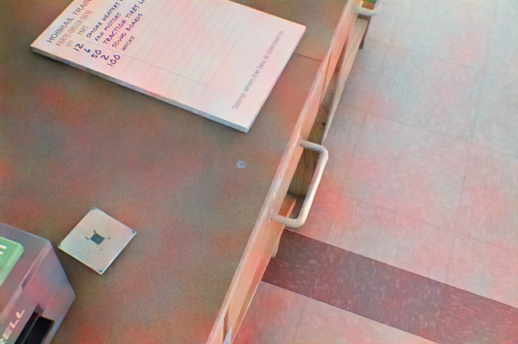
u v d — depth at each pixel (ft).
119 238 1.442
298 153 2.284
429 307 4.615
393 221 5.039
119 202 1.516
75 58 1.762
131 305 1.363
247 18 1.907
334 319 4.513
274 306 4.543
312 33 1.917
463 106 5.838
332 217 5.025
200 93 1.713
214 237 1.475
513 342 4.495
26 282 1.092
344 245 4.880
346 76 5.430
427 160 5.431
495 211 5.159
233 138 1.655
